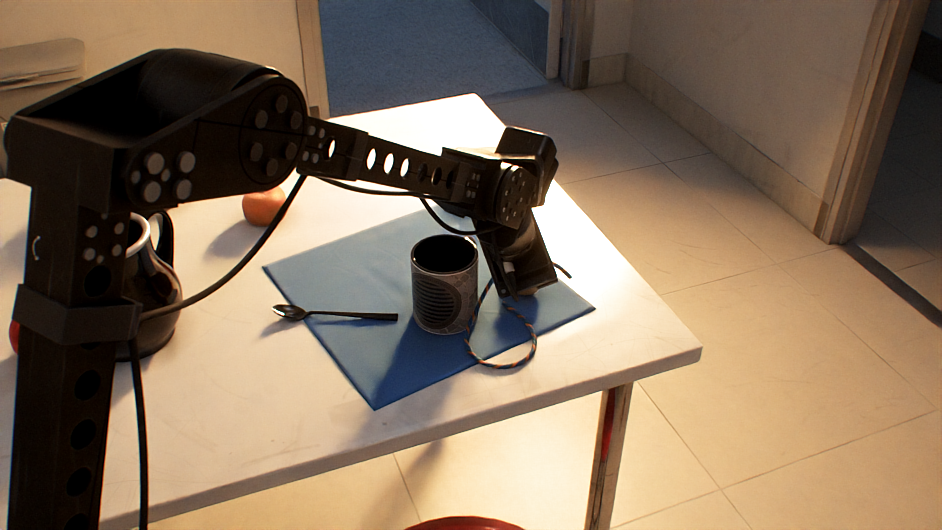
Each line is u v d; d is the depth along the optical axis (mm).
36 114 407
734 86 2710
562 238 1222
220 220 1261
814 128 2413
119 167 374
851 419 1923
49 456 416
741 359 2083
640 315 1087
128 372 1005
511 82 3335
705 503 1742
